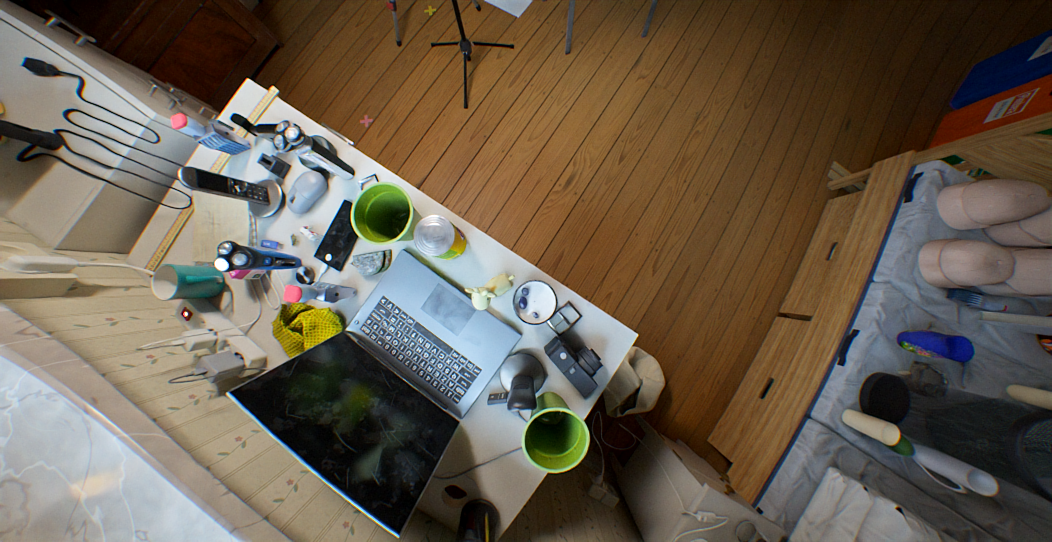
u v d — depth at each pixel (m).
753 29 1.385
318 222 0.550
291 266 0.515
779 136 1.328
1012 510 0.756
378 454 0.362
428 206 0.551
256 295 0.536
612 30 1.382
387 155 1.330
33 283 0.380
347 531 0.388
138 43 0.925
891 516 0.596
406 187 0.554
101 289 0.460
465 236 0.544
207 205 0.551
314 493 0.411
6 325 0.273
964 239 0.831
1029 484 0.522
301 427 0.330
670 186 1.307
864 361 0.798
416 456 0.391
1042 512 0.755
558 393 0.519
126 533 0.238
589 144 1.327
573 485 0.887
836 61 1.369
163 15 0.938
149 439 0.258
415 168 1.323
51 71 0.495
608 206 1.301
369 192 0.449
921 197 0.853
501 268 0.540
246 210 0.546
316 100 1.361
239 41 1.189
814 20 1.393
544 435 0.477
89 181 0.481
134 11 0.873
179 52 1.027
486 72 1.363
